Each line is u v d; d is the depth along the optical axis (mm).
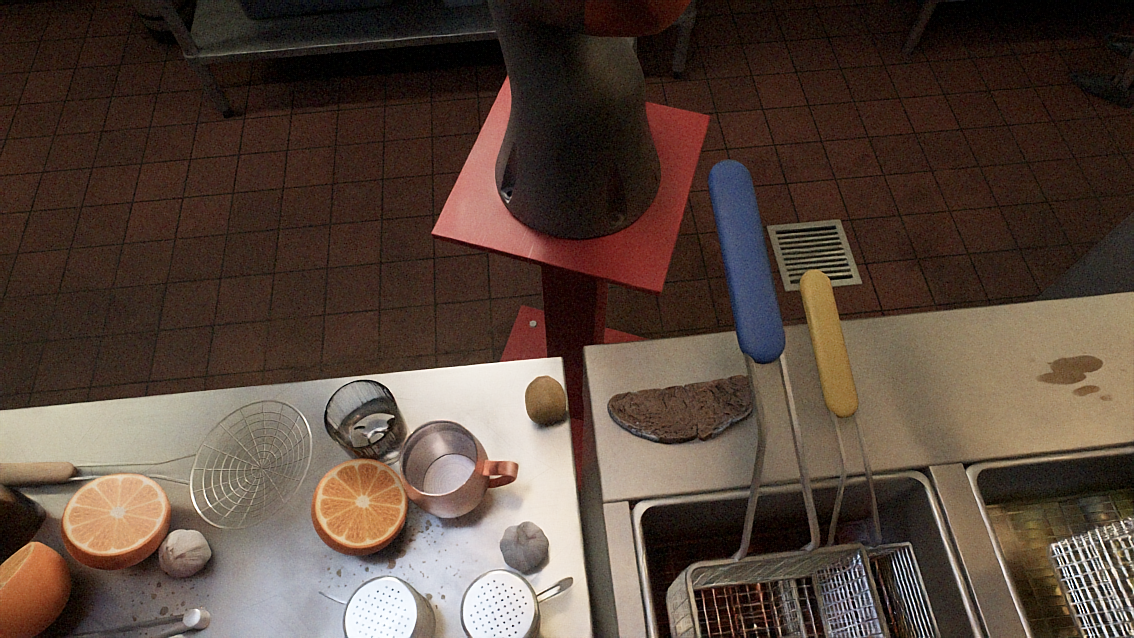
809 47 2426
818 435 838
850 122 2263
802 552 586
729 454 829
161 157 2238
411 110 2314
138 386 1867
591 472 957
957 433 836
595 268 970
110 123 2310
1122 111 2268
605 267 971
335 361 1893
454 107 2317
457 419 855
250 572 774
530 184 954
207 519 778
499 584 676
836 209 2102
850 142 2223
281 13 2151
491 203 1025
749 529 560
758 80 2355
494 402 864
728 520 900
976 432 836
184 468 831
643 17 692
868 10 2511
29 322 1962
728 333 903
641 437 840
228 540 791
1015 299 1949
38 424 859
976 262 2008
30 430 856
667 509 812
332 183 2177
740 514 877
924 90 2324
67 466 815
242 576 772
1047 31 2447
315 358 1898
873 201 2114
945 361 880
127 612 756
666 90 2339
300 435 848
